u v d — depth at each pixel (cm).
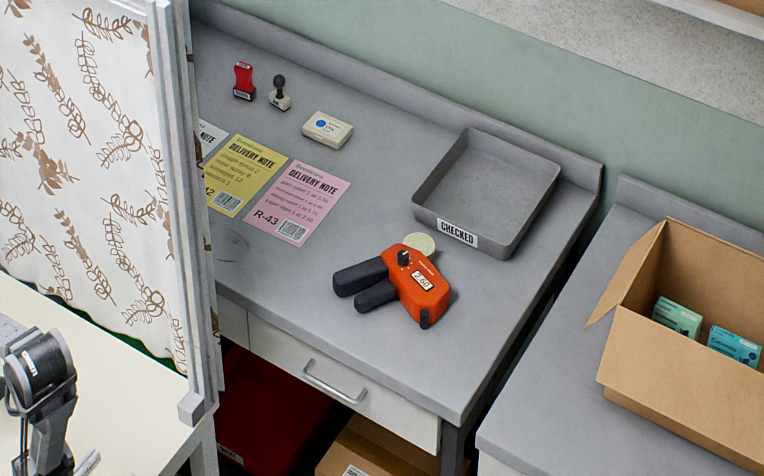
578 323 224.6
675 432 206.0
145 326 226.7
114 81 196.1
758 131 226.0
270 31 282.2
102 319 233.3
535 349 219.7
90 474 209.2
